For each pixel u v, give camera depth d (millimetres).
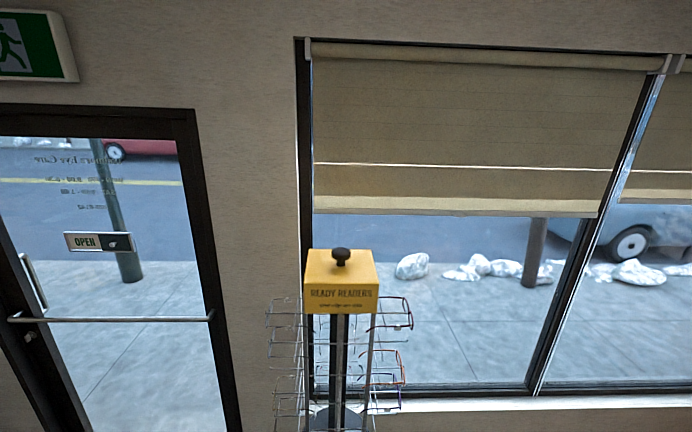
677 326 3229
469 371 2600
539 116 1148
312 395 1691
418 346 2846
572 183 1254
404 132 1147
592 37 1017
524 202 1277
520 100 1124
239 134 1087
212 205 1183
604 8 986
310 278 822
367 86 1084
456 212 1272
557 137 1180
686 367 2717
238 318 1395
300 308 1389
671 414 1798
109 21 942
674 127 1184
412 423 1728
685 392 1818
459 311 3343
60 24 923
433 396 1737
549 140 1183
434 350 2807
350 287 811
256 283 1328
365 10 960
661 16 1002
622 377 2594
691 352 2888
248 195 1174
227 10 944
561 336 3032
